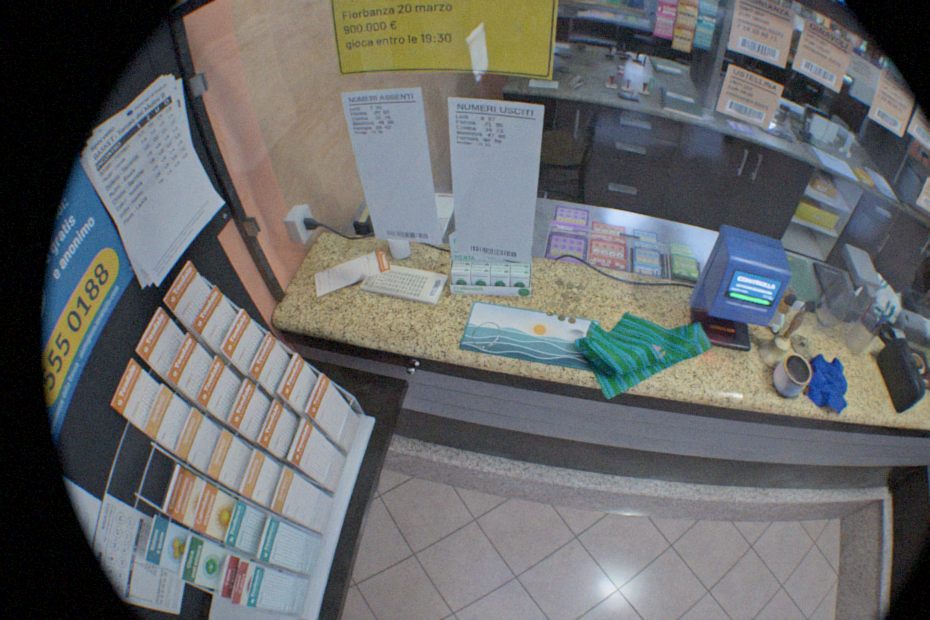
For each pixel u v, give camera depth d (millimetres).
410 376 1060
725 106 424
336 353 1048
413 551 1620
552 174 2350
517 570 1586
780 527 1619
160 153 462
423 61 458
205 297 596
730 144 1900
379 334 902
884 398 799
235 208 708
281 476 640
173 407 500
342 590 706
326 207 1114
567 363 864
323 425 765
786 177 1932
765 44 334
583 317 933
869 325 853
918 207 1660
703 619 1407
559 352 879
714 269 798
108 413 434
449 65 459
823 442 970
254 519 590
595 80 2049
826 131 1910
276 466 658
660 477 1370
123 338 470
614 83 2041
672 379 846
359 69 472
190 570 434
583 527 1693
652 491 1377
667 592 1502
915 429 808
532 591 1533
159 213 502
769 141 1811
